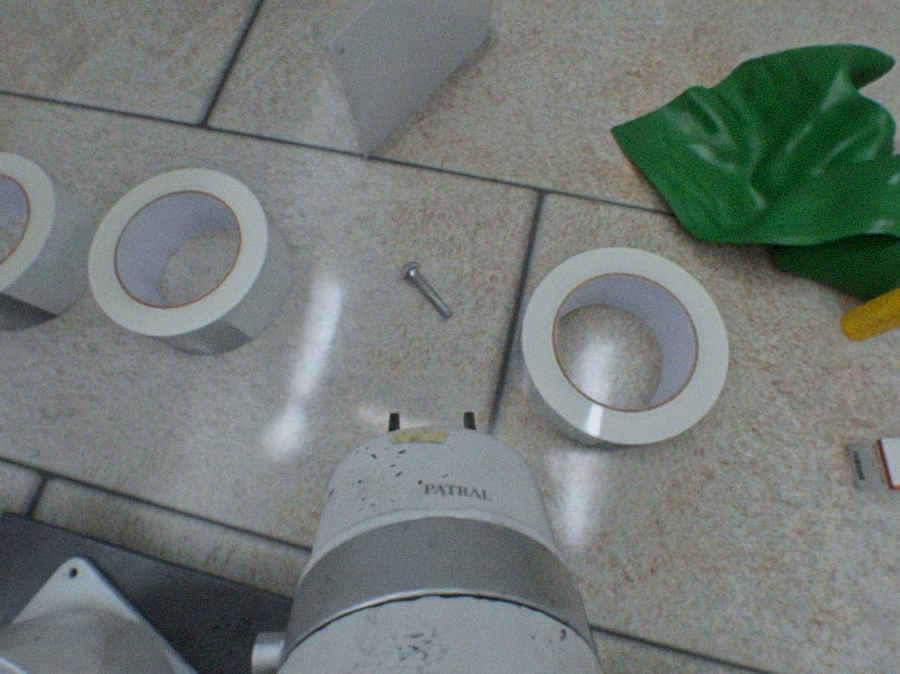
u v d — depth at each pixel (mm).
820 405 309
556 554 127
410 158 375
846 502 292
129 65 414
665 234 348
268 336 338
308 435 317
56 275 327
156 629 255
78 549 268
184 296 349
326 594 110
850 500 292
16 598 262
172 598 259
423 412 318
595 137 373
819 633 273
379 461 158
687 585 283
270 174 376
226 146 385
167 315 293
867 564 282
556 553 127
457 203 362
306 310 342
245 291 296
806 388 313
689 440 307
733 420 309
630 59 394
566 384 272
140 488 312
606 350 325
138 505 309
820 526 289
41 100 407
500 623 97
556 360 276
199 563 297
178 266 356
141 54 417
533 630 99
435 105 388
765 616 277
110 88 407
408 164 373
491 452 163
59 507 310
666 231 348
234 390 328
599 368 322
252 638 252
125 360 337
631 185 360
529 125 379
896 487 267
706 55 392
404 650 91
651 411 266
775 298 331
